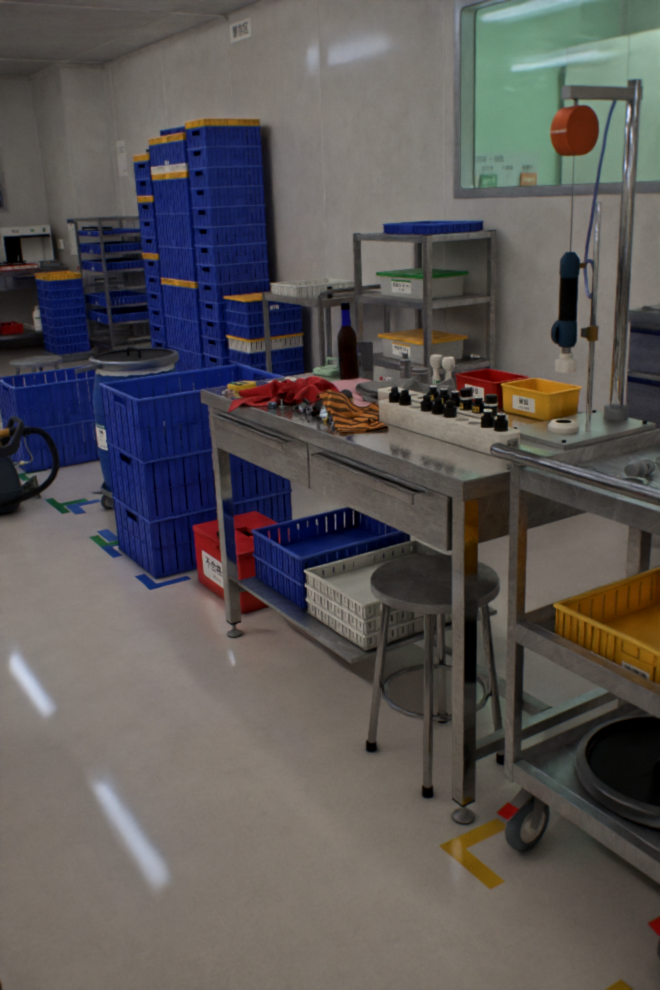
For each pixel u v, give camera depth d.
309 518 2.995
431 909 1.821
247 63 6.158
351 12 5.114
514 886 1.872
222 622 3.090
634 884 1.863
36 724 2.529
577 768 1.914
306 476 2.335
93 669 2.815
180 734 2.453
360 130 5.254
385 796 2.167
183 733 2.457
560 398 2.222
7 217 8.992
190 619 3.122
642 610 1.911
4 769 2.333
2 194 8.915
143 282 8.467
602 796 1.813
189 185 6.199
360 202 5.388
